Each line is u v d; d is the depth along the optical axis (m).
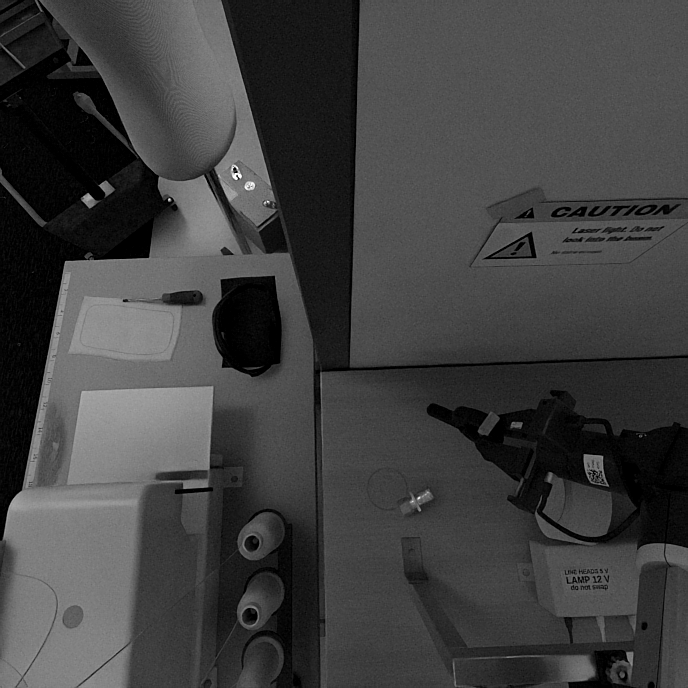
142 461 0.683
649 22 0.158
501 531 0.612
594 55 0.170
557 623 0.577
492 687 0.555
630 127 0.208
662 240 0.319
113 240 1.667
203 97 0.743
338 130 0.202
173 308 0.869
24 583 0.453
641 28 0.160
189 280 0.889
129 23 0.562
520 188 0.251
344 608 0.582
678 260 0.354
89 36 0.570
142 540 0.470
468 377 0.682
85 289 0.883
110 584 0.453
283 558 0.677
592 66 0.175
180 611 0.567
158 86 0.667
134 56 0.608
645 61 0.173
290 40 0.159
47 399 0.812
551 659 0.337
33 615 0.445
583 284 0.395
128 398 0.714
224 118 0.813
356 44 0.164
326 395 0.674
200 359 0.836
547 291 0.408
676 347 0.645
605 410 0.666
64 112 1.990
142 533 0.472
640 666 0.274
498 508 0.622
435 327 0.504
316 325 0.480
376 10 0.150
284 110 0.190
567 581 0.544
